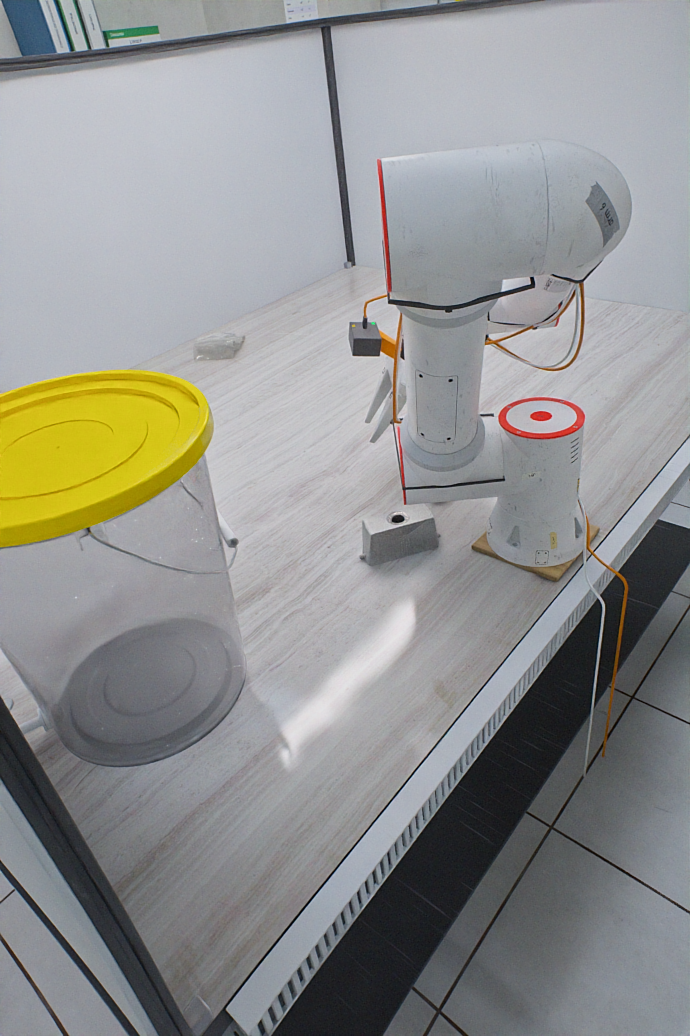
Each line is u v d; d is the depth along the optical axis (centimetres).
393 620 101.3
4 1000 148.4
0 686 99.1
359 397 159.9
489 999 137.9
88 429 77.8
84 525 63.0
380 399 129.4
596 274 189.0
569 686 166.6
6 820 43.1
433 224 61.7
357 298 213.2
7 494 68.0
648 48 157.0
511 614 99.9
